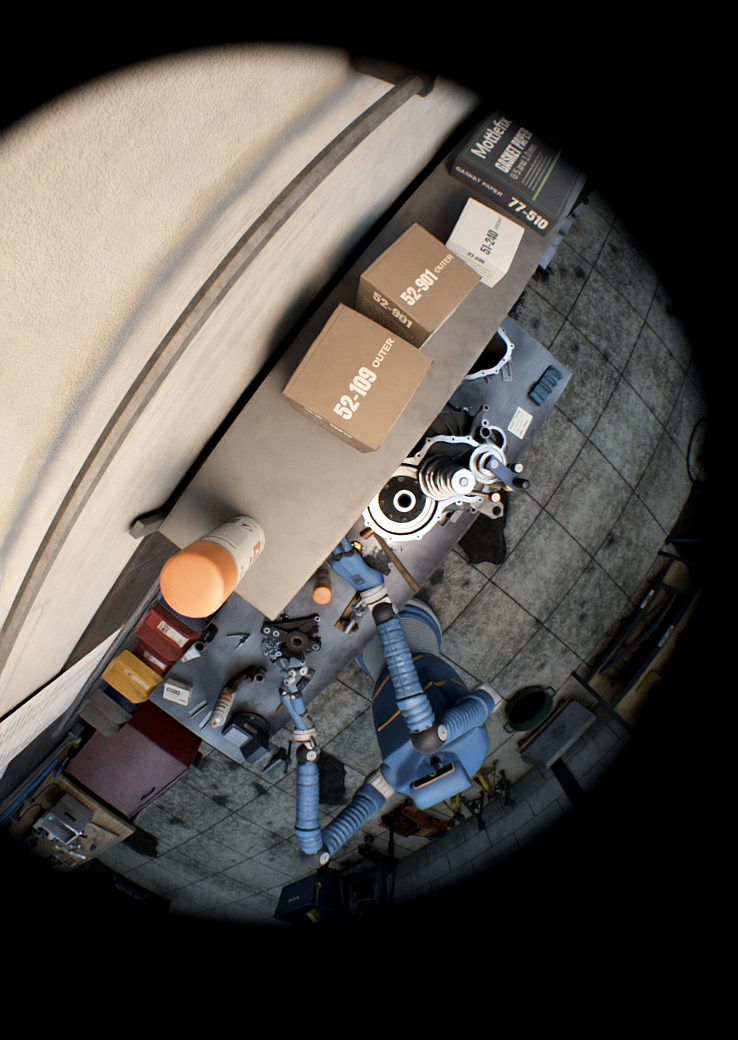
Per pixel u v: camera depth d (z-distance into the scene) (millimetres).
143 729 1621
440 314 345
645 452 1898
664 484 1877
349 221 402
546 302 1956
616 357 1890
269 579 517
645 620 1722
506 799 1976
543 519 2074
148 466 416
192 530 529
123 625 886
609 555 1998
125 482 388
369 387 353
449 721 921
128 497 423
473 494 931
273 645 1465
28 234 119
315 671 1447
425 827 2177
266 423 501
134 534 479
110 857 2974
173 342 178
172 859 2800
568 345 1956
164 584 316
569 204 396
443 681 1369
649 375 1843
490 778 2227
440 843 2248
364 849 2283
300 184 161
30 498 250
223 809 2609
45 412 210
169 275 223
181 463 511
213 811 2628
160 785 1607
